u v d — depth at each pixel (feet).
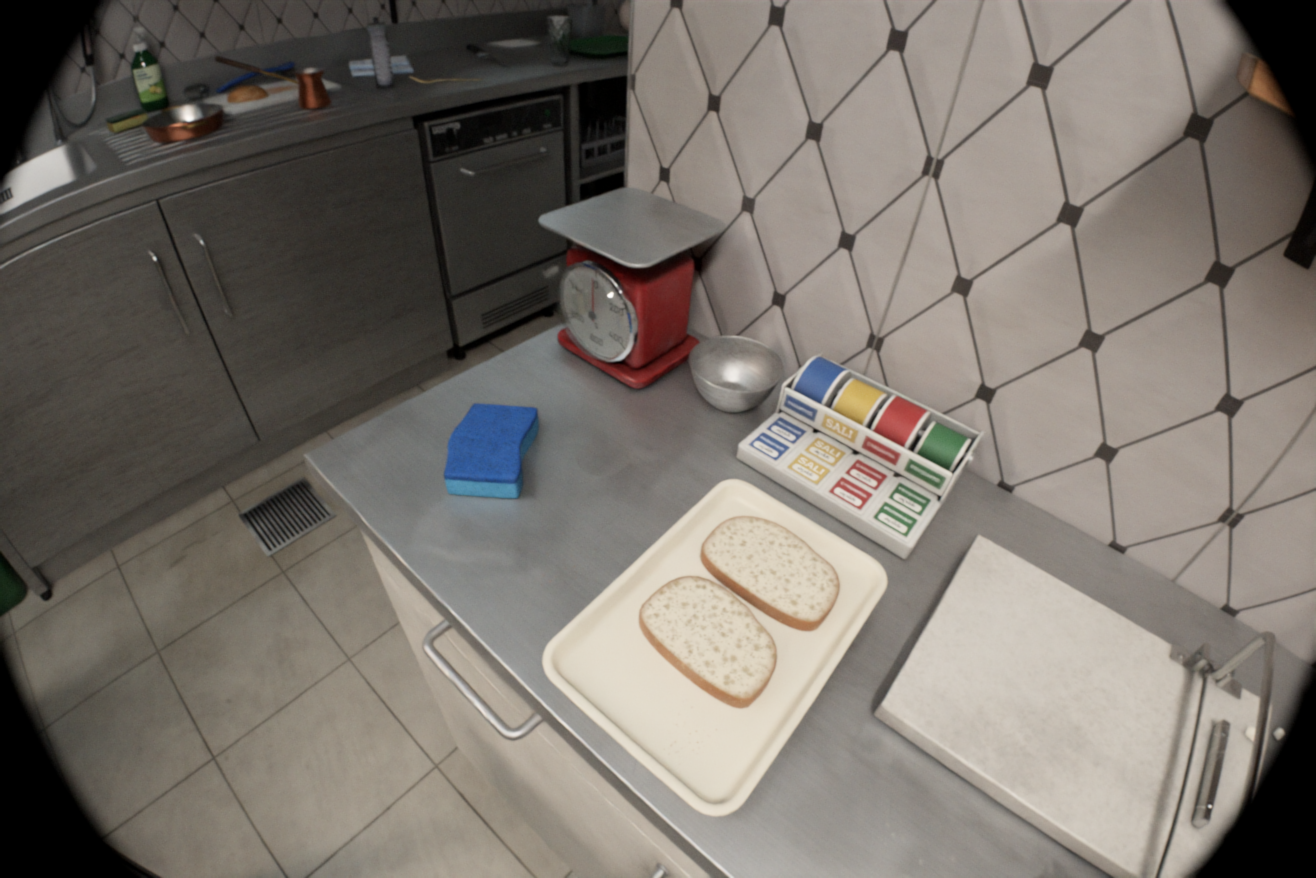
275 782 3.550
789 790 1.221
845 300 2.021
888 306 1.929
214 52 5.023
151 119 4.086
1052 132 1.398
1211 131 1.164
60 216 3.288
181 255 4.067
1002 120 1.461
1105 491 1.722
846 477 1.838
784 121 1.858
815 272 2.046
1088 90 1.301
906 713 1.287
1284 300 1.203
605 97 8.829
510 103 5.735
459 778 3.714
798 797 1.210
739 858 1.117
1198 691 1.327
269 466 5.598
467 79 5.467
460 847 3.407
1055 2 1.253
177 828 3.220
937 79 1.515
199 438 4.792
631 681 1.369
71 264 3.493
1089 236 1.453
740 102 1.923
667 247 1.920
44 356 3.576
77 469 4.069
